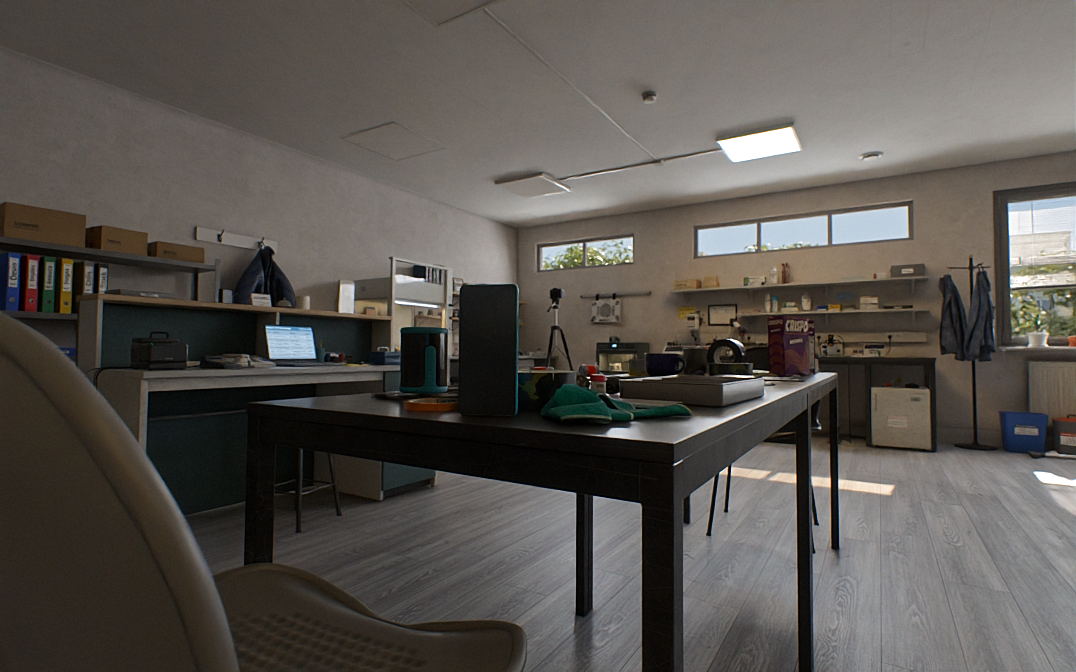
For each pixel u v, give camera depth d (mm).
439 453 626
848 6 2828
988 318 4724
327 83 3678
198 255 3865
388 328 3581
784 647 1528
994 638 1584
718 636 1585
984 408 5029
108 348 2412
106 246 3395
